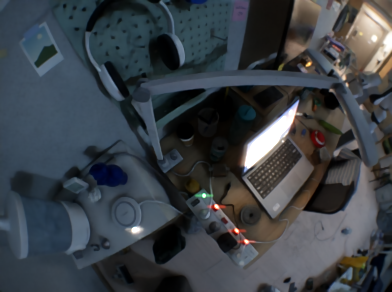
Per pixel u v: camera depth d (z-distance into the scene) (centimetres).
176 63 23.2
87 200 33.0
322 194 41.0
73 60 16.6
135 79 28.5
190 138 48.1
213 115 51.0
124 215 30.4
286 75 13.3
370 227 56.8
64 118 23.0
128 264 87.2
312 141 52.5
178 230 93.9
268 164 48.6
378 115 38.3
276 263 79.1
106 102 29.1
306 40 42.5
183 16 22.3
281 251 83.9
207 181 49.7
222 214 40.4
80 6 9.6
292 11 20.7
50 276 30.2
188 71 37.3
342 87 11.4
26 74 10.4
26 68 9.8
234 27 34.0
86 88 22.8
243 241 35.1
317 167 47.1
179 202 64.6
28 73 10.7
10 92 9.0
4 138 11.0
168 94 39.3
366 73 88.4
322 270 59.9
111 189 34.5
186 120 61.7
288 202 41.6
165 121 36.5
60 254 56.5
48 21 7.9
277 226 39.7
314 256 72.2
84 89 22.6
